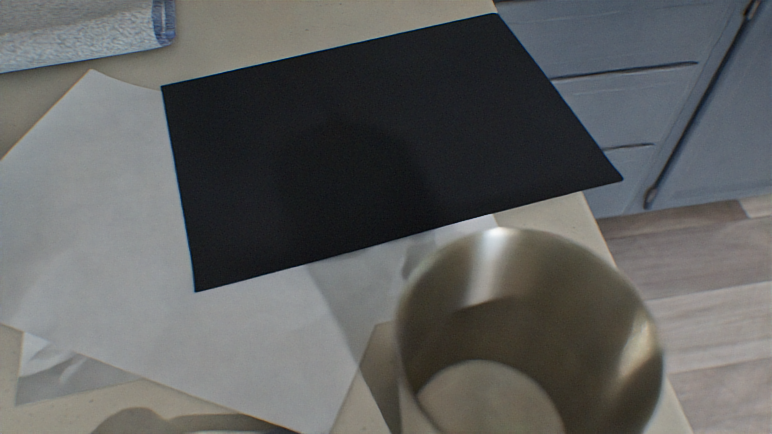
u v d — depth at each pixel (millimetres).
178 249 381
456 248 238
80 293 361
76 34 466
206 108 458
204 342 342
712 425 1211
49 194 409
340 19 526
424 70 482
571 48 946
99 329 347
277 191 407
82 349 339
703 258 1453
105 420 317
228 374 329
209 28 521
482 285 270
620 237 1493
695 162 1266
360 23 522
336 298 358
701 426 1211
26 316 352
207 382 326
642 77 1027
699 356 1301
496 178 413
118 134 443
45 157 428
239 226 390
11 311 354
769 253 1459
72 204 403
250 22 525
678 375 1276
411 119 448
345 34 513
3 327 350
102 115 455
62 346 340
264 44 506
